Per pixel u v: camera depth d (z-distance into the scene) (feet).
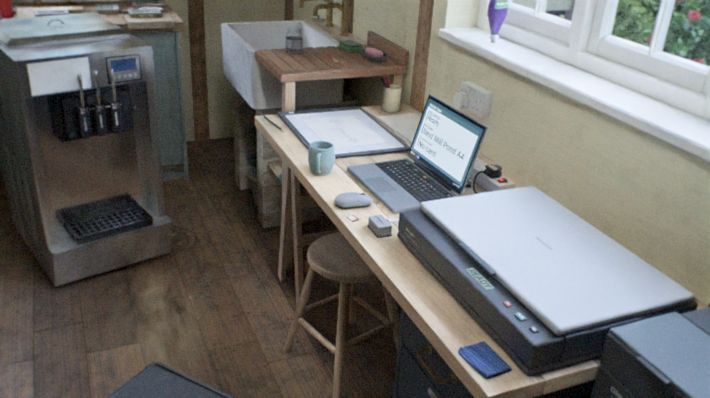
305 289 7.691
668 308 4.628
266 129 8.073
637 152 5.610
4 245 10.008
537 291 4.609
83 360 7.838
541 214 5.665
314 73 8.612
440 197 6.508
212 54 13.458
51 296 8.926
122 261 9.433
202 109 13.840
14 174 9.354
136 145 9.303
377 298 9.272
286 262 9.349
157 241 9.590
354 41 9.739
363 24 10.284
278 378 7.733
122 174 9.339
